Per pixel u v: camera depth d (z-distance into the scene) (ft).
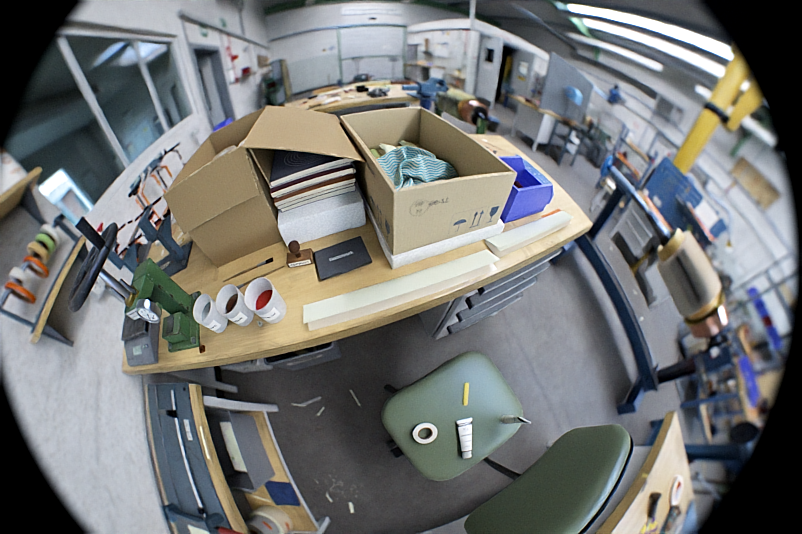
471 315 2.391
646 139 6.106
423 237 1.441
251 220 1.408
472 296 2.103
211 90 4.411
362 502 2.007
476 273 1.542
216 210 1.119
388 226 1.356
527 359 3.623
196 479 0.568
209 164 0.886
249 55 6.598
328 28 12.078
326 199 1.614
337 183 1.466
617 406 2.221
